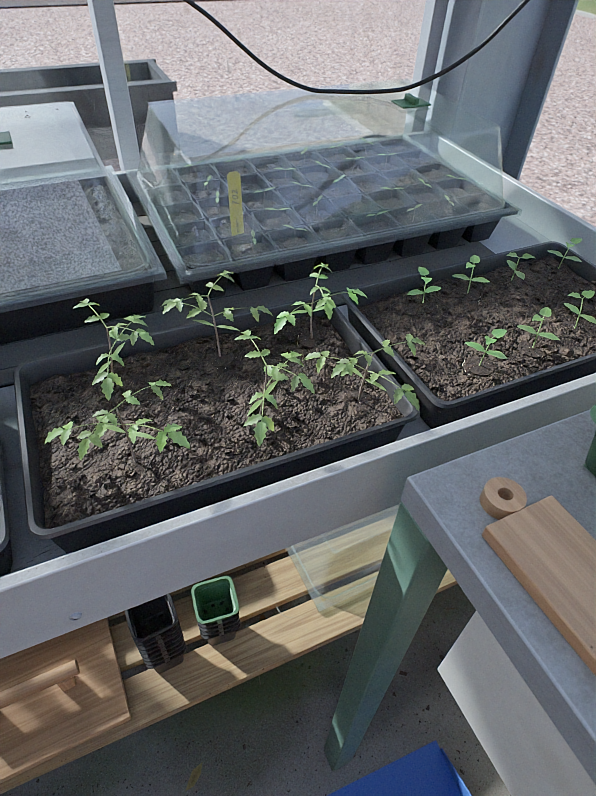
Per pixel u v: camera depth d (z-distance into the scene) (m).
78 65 3.038
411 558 0.422
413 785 0.981
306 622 0.988
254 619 1.187
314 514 0.499
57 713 0.856
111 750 1.004
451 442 0.517
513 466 0.402
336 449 0.504
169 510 0.465
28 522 0.415
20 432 0.479
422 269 0.644
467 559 0.347
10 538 0.465
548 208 0.868
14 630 0.422
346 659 1.134
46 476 0.469
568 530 0.351
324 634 0.974
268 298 0.726
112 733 0.852
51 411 0.515
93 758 0.994
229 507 0.437
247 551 0.494
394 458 0.491
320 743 1.024
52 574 0.393
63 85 3.052
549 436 0.425
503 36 1.013
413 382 0.564
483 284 0.709
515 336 0.631
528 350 0.611
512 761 0.369
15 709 0.858
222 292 0.721
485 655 0.364
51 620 0.434
